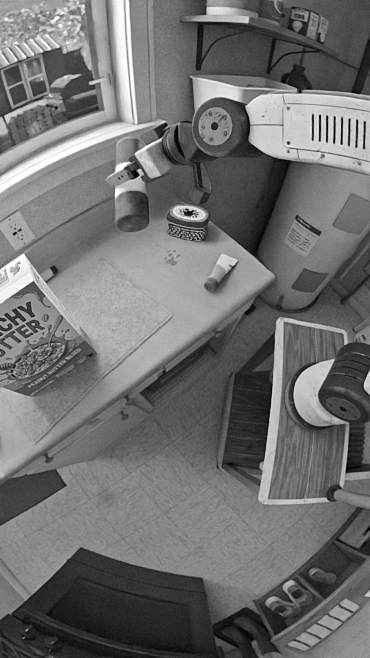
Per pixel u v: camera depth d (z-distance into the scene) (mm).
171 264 667
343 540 904
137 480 1205
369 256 1298
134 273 655
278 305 1514
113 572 832
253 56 428
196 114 212
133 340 576
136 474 1219
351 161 148
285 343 655
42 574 867
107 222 722
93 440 830
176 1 187
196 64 402
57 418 496
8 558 875
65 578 643
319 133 151
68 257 679
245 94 390
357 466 681
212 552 1027
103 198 656
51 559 934
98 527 1071
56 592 516
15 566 855
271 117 171
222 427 1244
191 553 1025
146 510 1134
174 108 518
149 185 707
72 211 618
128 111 468
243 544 1045
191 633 441
